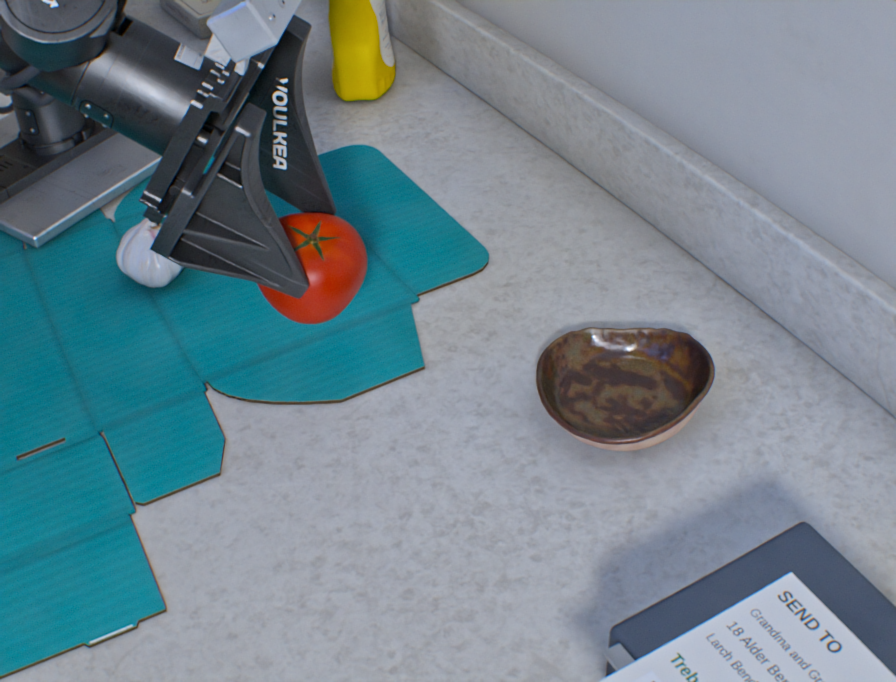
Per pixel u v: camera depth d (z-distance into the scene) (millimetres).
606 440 611
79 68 529
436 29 999
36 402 694
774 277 692
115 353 727
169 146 543
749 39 667
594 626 538
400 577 571
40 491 631
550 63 865
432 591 563
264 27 480
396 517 604
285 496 621
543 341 710
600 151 827
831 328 657
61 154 910
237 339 729
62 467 646
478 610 551
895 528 567
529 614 547
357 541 592
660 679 425
